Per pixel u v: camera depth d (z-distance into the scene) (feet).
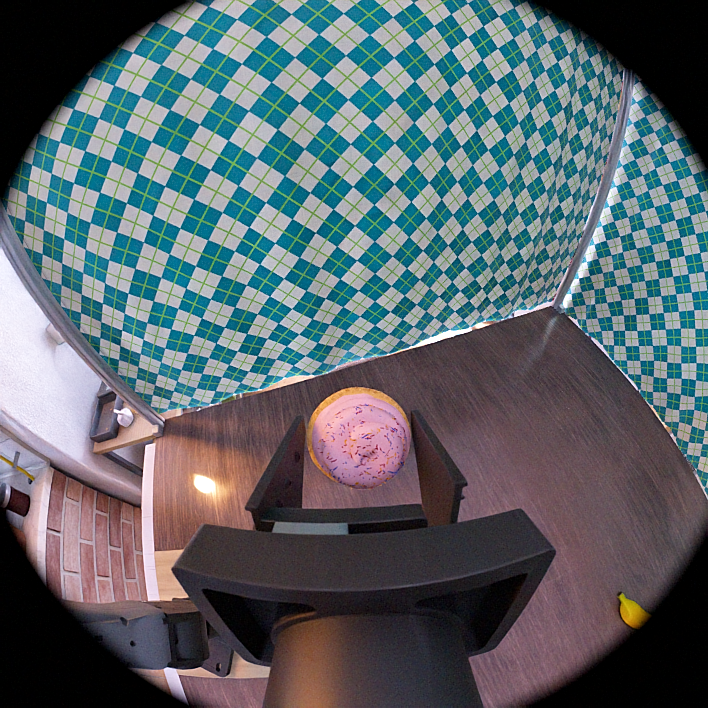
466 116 0.790
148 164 0.564
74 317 0.783
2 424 0.787
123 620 0.260
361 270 1.232
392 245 1.161
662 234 0.913
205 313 1.082
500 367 1.628
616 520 0.834
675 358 1.011
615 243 1.324
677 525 0.639
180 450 1.284
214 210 0.807
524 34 0.456
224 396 1.521
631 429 1.177
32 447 1.080
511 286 1.695
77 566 0.986
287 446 0.352
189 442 1.324
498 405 1.434
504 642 0.582
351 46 0.499
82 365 1.947
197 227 0.811
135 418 2.027
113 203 0.589
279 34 0.406
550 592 0.696
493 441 1.284
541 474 1.118
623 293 1.385
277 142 0.692
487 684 0.444
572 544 0.829
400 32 0.471
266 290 1.145
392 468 0.403
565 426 1.285
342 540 0.186
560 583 0.712
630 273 1.267
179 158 0.608
